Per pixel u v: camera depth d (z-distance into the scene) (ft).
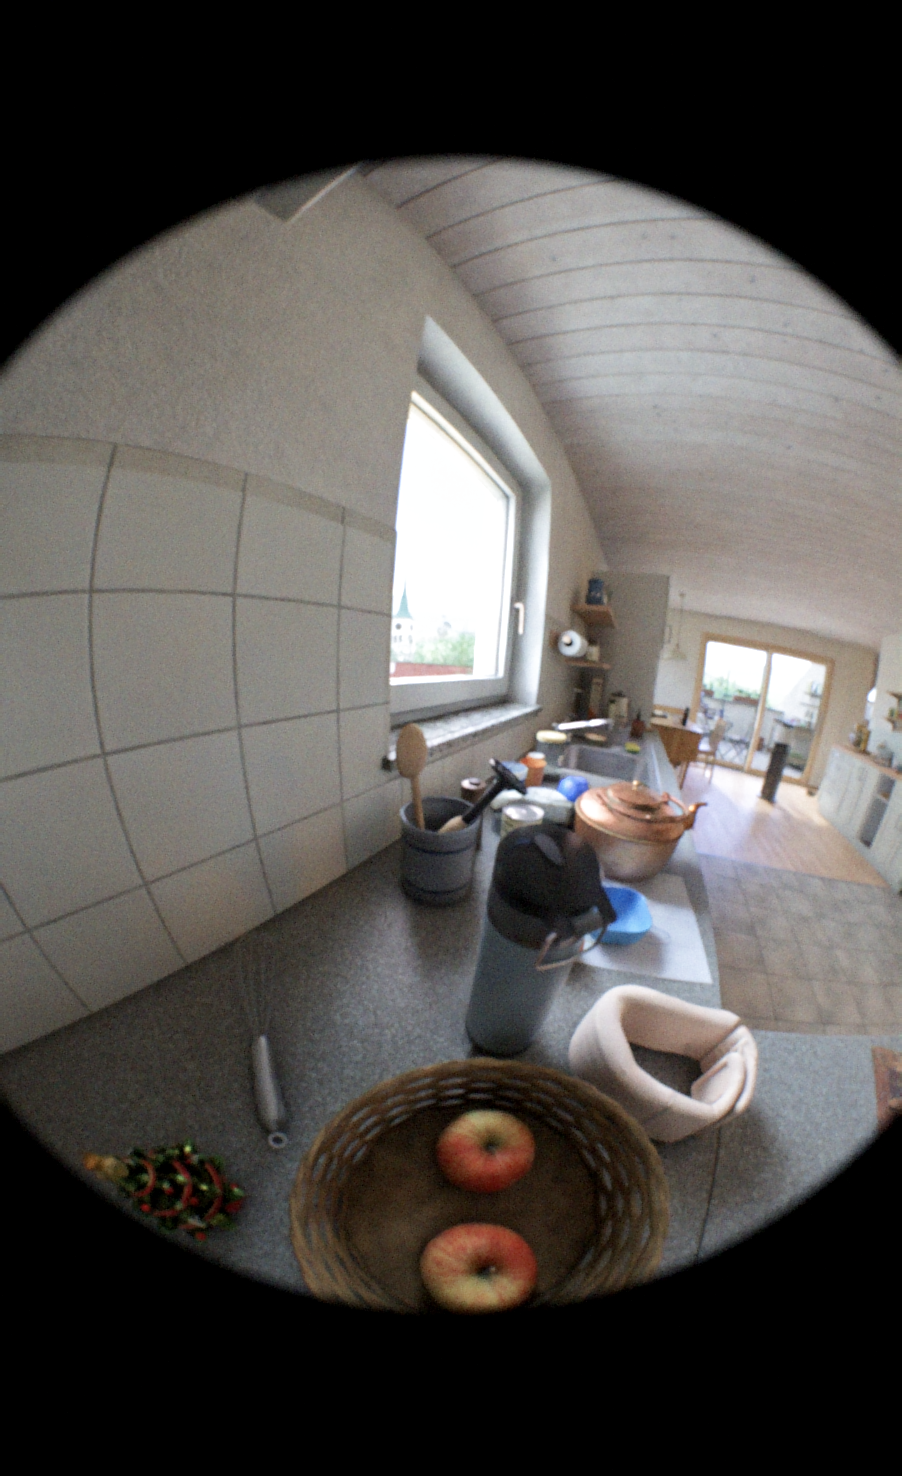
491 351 1.755
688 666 13.905
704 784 11.506
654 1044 0.692
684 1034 0.636
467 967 1.158
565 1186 0.305
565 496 4.206
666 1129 0.363
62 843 0.524
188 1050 0.562
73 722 0.553
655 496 4.570
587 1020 0.750
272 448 0.861
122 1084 0.321
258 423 0.766
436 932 1.343
